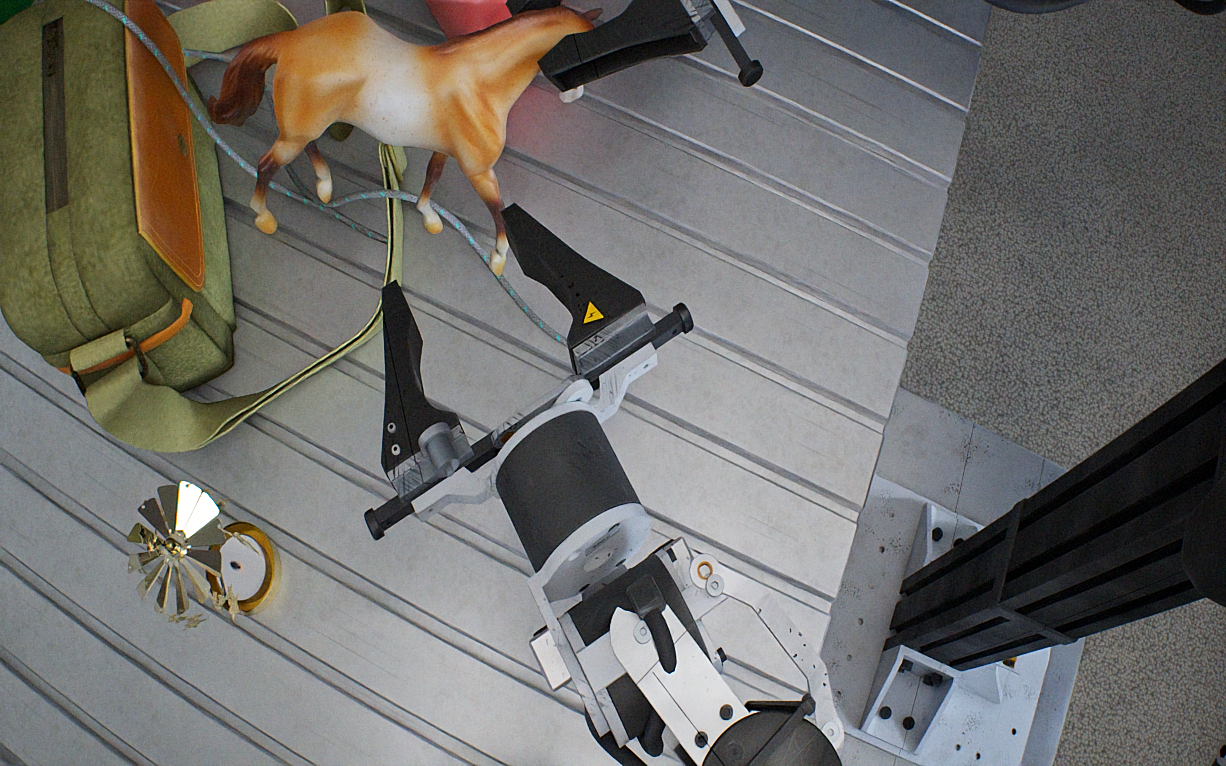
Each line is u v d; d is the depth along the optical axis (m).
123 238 0.550
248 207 0.748
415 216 0.745
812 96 0.769
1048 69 1.631
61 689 0.661
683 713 0.422
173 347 0.638
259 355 0.720
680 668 0.428
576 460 0.472
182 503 0.561
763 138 0.760
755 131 0.761
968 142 1.595
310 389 0.714
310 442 0.709
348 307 0.729
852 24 0.785
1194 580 0.331
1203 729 1.368
